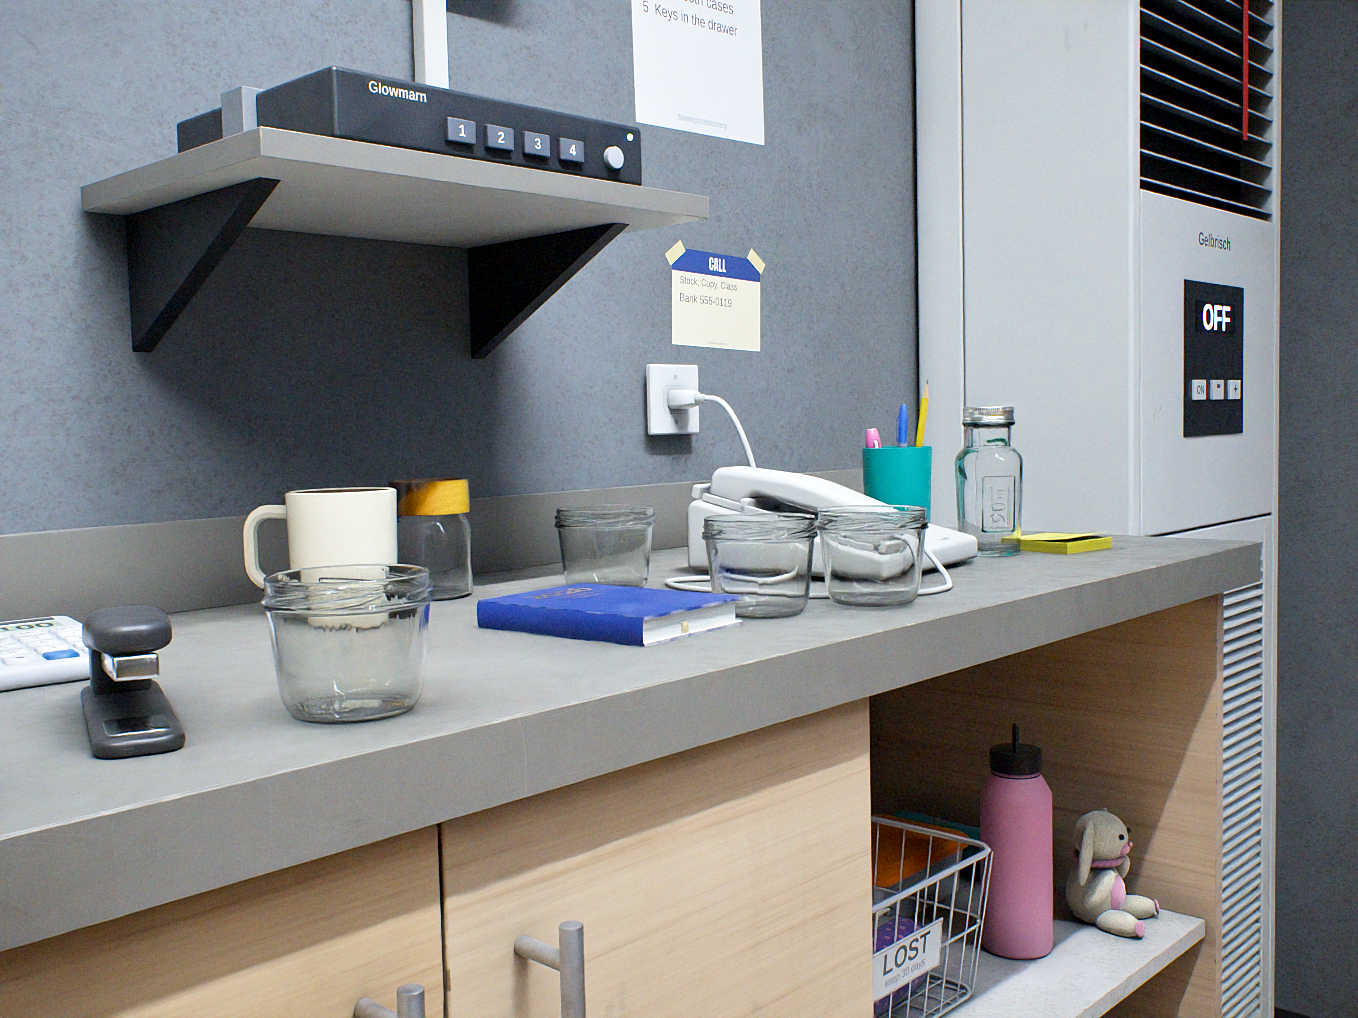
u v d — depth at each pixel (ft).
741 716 2.447
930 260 5.690
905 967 3.631
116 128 3.221
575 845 2.221
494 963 2.101
